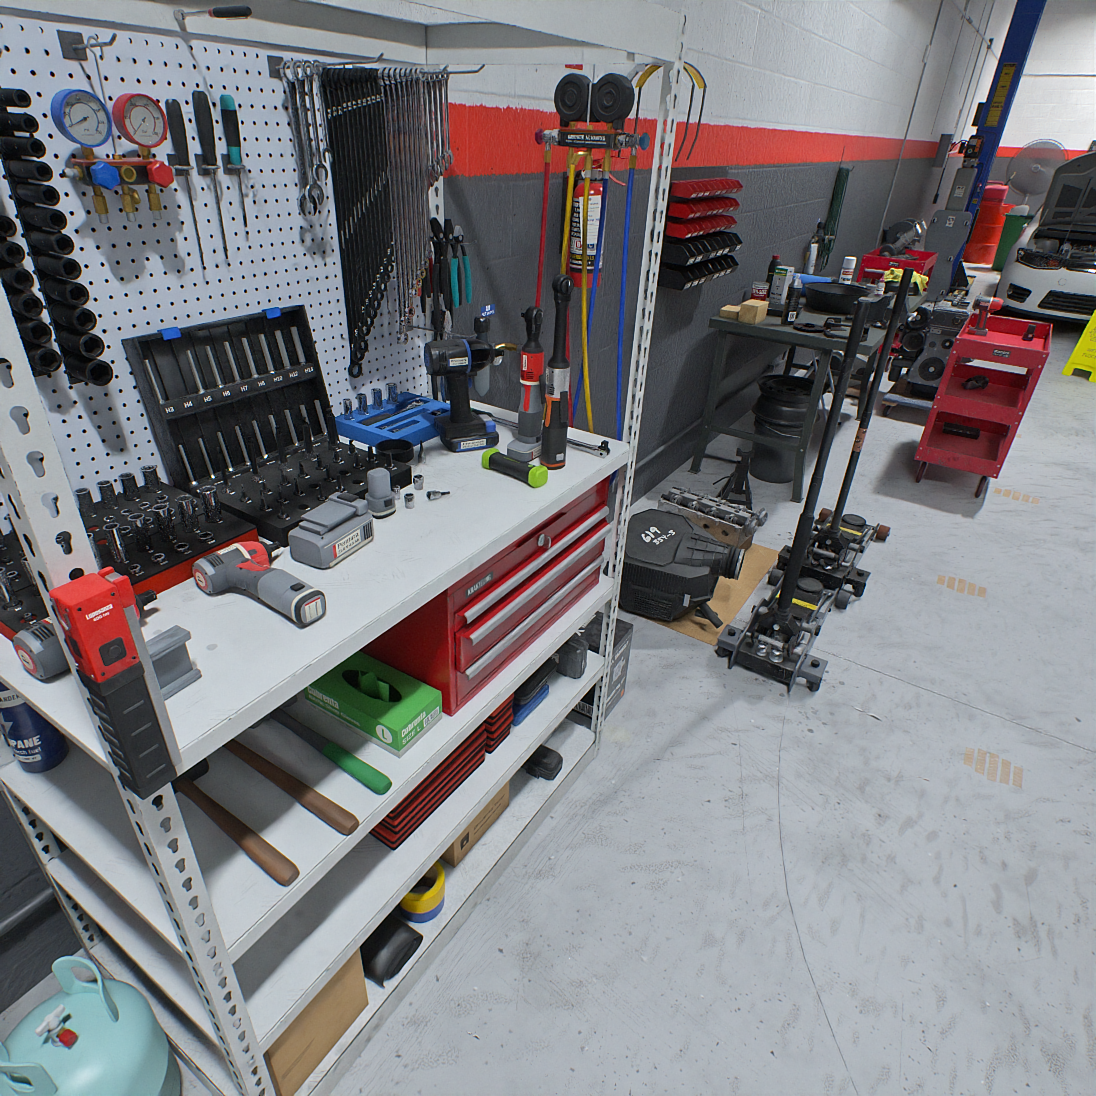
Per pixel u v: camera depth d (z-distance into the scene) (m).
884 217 6.736
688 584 2.587
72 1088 1.104
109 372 1.108
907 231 6.223
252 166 1.285
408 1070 1.419
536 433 1.530
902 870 1.855
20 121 0.914
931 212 9.467
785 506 3.665
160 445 1.260
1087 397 5.511
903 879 1.832
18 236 1.023
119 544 1.054
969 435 4.181
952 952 1.672
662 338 3.259
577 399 1.693
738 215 3.573
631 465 1.654
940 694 2.457
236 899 1.050
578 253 2.261
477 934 1.663
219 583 1.042
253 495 1.266
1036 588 3.076
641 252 2.814
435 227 1.557
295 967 1.226
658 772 2.106
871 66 4.760
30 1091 1.077
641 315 1.501
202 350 1.299
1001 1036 1.518
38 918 1.481
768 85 3.365
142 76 1.091
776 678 2.495
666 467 3.861
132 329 1.198
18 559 1.062
